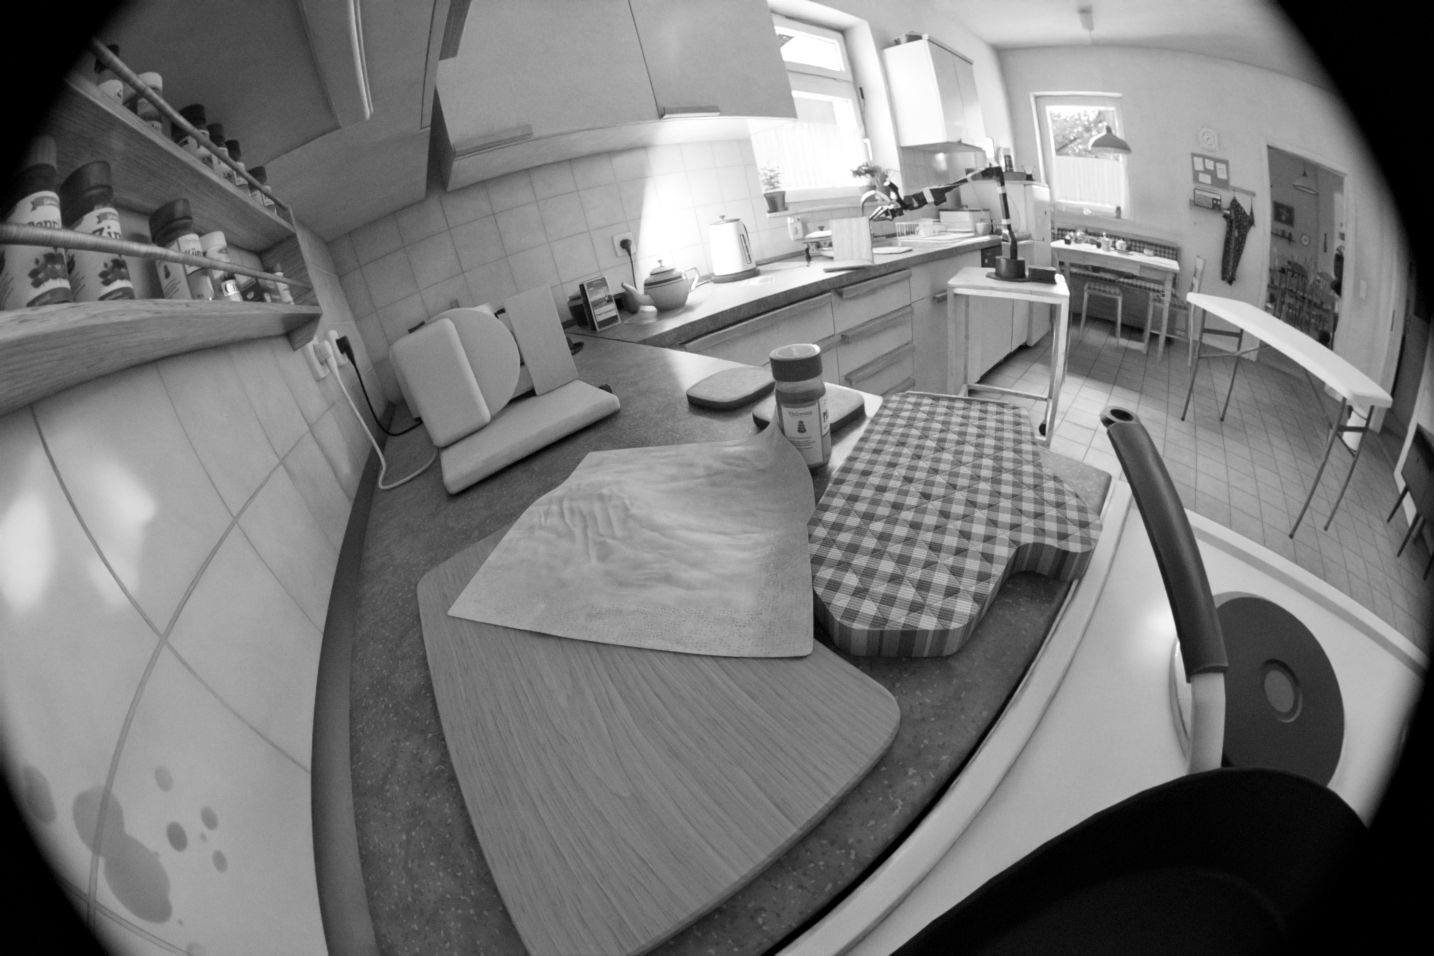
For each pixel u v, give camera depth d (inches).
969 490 10.38
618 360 32.80
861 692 7.16
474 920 4.77
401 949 3.94
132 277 4.18
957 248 61.81
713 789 6.27
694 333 39.90
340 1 4.93
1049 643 7.07
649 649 9.17
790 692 7.56
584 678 8.80
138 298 4.58
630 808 6.19
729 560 11.09
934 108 65.08
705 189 58.60
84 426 2.69
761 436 16.72
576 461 19.34
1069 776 4.87
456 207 41.46
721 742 7.01
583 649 9.51
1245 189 41.91
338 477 19.32
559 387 26.13
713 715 7.51
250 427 10.99
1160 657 5.60
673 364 28.42
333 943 3.20
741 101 43.04
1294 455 34.87
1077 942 2.22
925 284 60.32
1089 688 5.99
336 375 22.20
